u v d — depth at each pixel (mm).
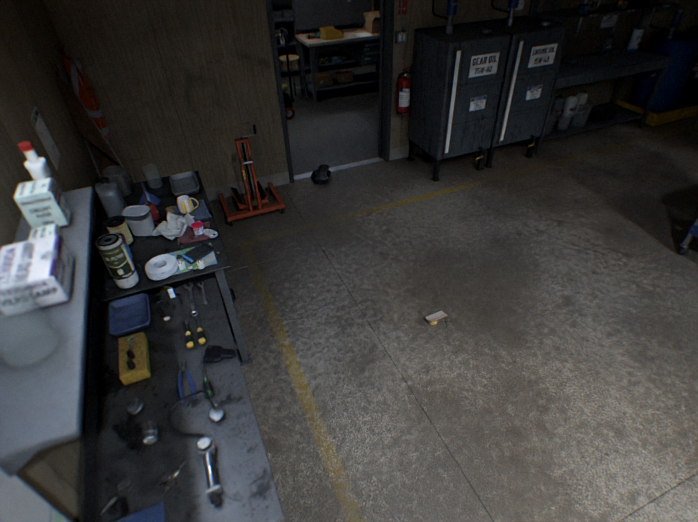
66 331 1179
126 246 2387
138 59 3727
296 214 4527
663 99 5944
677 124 6142
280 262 3924
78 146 2982
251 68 4140
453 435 2624
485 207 4568
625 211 4463
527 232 4211
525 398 2810
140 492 1528
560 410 2740
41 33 2899
